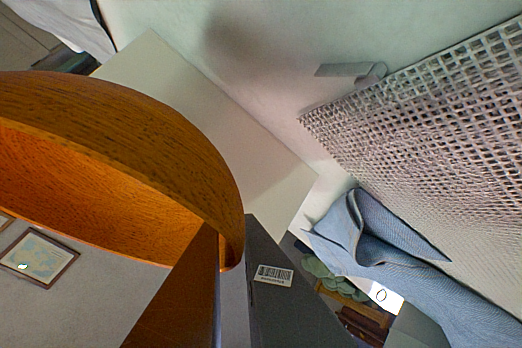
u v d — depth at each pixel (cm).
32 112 5.5
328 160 19.0
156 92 17.3
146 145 6.3
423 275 22.7
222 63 16.6
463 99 9.2
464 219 14.9
